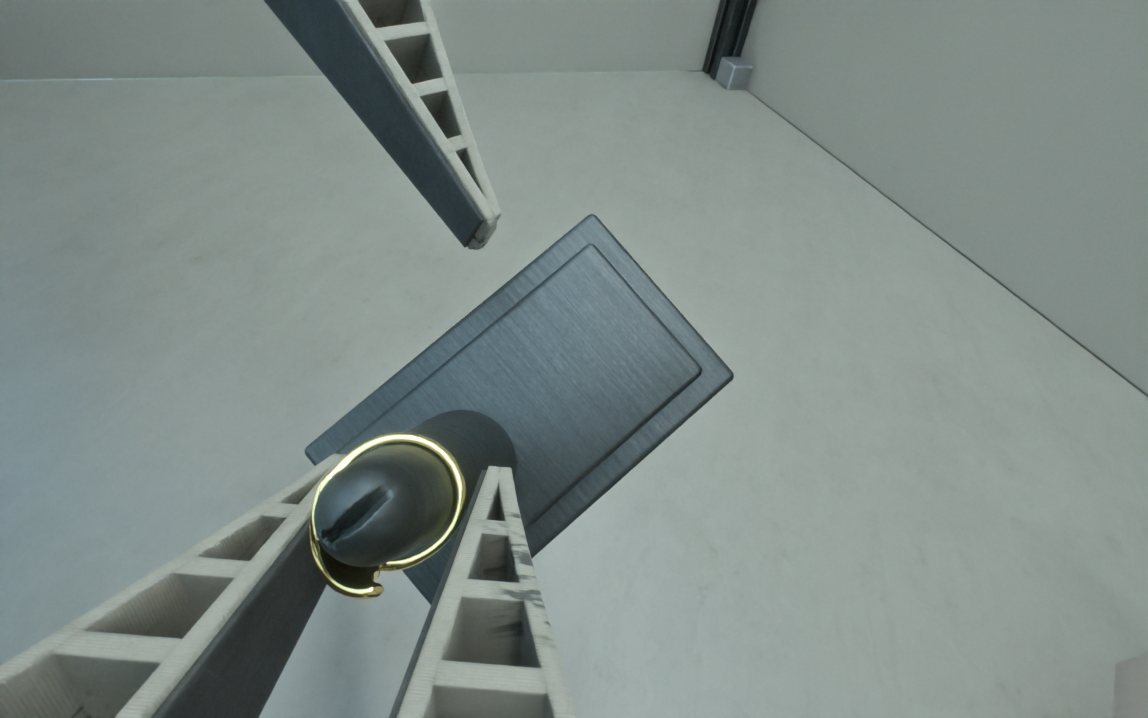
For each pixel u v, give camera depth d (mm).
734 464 381
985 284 577
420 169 113
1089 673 313
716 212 608
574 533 332
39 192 486
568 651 287
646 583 316
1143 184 462
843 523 360
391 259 484
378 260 481
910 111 636
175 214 489
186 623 73
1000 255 576
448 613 66
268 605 71
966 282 575
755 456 388
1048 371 492
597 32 807
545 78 807
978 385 468
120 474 321
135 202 493
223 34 651
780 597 321
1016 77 532
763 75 839
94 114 585
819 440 405
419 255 493
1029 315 548
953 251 615
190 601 72
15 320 388
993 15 540
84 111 587
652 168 659
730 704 279
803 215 628
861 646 307
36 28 590
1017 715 293
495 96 743
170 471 326
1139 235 471
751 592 321
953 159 602
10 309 394
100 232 461
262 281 445
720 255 552
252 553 81
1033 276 552
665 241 557
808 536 350
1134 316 484
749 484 371
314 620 282
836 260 573
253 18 650
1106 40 466
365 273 467
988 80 555
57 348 376
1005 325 532
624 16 805
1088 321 516
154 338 392
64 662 59
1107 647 325
